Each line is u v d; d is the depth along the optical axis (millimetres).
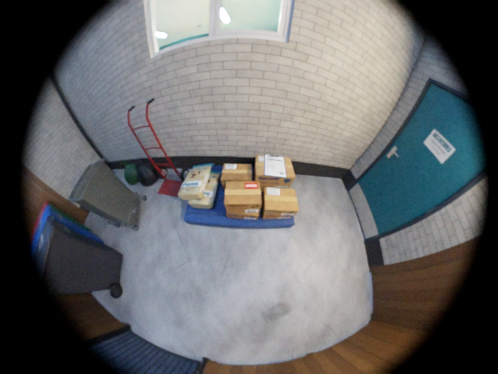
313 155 1367
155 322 352
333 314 551
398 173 657
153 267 754
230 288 792
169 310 511
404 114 420
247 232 1151
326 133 1074
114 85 355
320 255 1011
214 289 765
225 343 391
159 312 455
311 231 1185
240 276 875
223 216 1091
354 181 1421
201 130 1091
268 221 1097
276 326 549
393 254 540
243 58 541
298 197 1457
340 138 1095
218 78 669
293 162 1494
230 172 1188
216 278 836
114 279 404
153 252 854
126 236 850
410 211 467
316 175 1709
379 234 840
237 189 916
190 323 480
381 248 740
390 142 719
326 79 605
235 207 889
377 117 727
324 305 647
